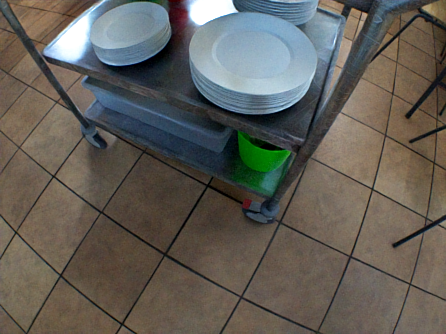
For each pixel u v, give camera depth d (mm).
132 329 774
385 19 187
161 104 898
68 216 948
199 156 815
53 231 919
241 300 826
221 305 819
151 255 892
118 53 508
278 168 797
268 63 481
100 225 936
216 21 521
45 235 910
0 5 413
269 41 510
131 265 874
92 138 958
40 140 1102
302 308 807
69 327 761
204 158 812
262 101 444
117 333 766
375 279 836
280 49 500
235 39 512
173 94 515
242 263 882
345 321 777
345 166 1039
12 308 768
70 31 642
